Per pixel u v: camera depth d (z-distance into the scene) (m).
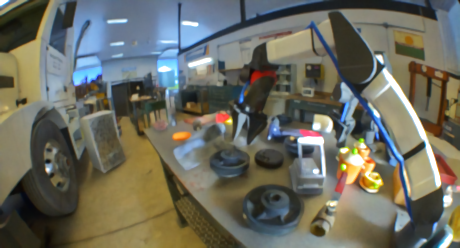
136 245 0.775
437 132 0.510
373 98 0.142
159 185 1.559
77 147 1.434
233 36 3.612
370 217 0.178
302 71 2.509
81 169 1.646
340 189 0.194
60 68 1.178
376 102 0.140
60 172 0.806
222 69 4.021
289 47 0.272
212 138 0.652
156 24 7.754
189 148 0.550
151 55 16.906
